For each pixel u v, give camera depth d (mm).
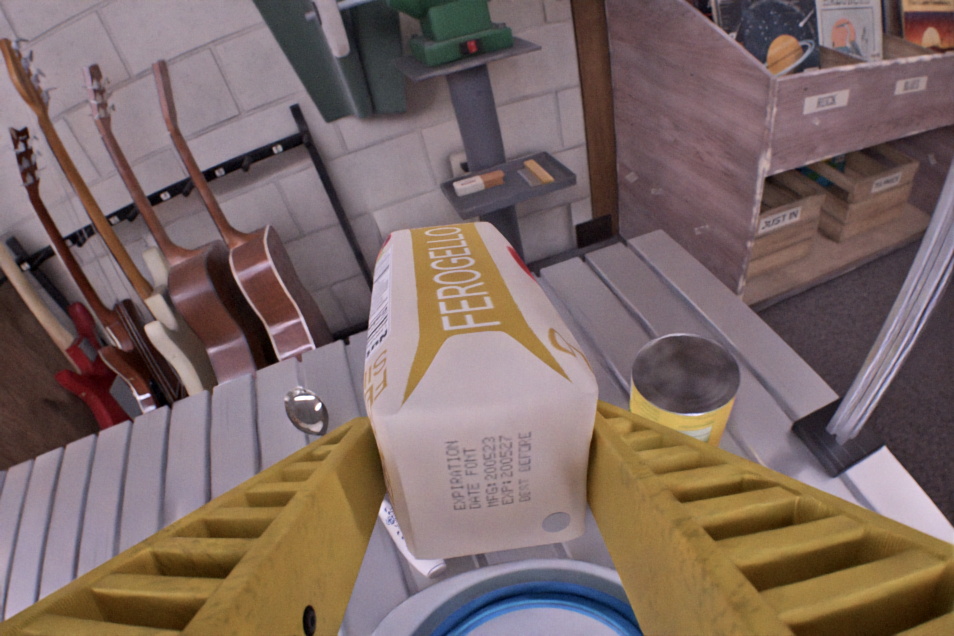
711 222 1247
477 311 97
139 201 1034
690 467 72
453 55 910
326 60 1111
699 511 53
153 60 987
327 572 70
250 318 1258
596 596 339
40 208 971
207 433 538
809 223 1324
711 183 1174
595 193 1662
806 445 381
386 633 329
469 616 348
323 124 1246
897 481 339
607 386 472
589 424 83
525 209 1628
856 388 327
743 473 62
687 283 543
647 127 1330
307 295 1396
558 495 91
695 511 53
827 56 974
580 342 516
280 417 527
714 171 1141
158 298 1166
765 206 1525
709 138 1100
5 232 1111
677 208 1376
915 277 244
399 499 90
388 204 1476
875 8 982
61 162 928
